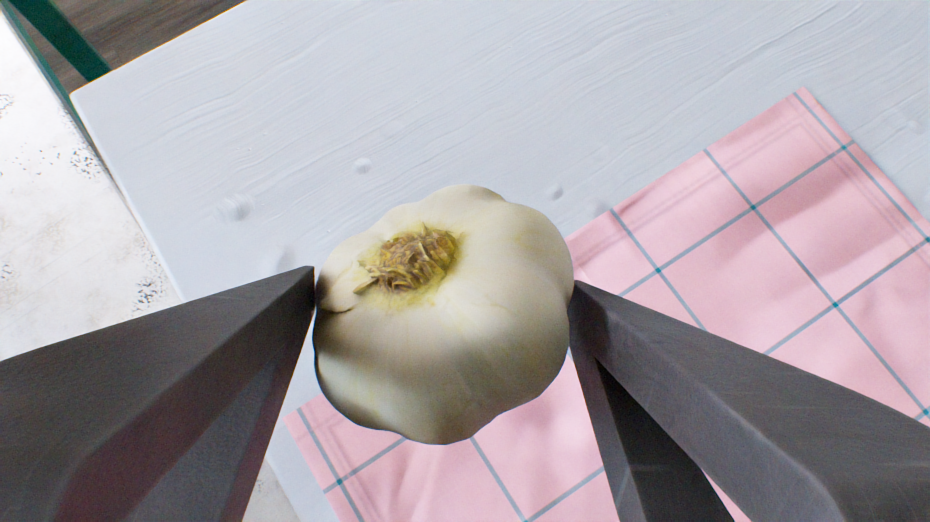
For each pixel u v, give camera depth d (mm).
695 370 85
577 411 237
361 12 288
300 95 277
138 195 265
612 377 113
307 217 261
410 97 276
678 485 100
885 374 240
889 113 271
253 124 273
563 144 269
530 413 237
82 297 345
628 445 104
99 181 363
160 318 89
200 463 96
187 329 86
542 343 106
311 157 269
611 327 108
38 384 67
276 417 112
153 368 74
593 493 229
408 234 121
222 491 93
